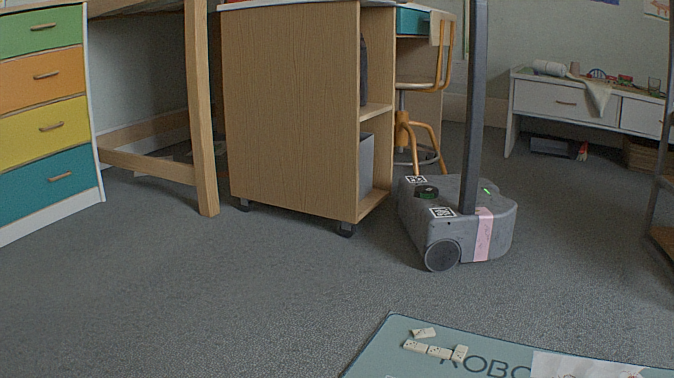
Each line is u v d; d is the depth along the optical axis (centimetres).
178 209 152.1
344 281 109.2
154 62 219.1
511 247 124.0
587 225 136.3
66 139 137.1
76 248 120.6
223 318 93.4
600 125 183.4
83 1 127.4
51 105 127.9
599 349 77.0
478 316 93.4
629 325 82.7
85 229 134.0
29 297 92.1
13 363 67.5
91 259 114.8
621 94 171.1
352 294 103.7
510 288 103.4
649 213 116.1
